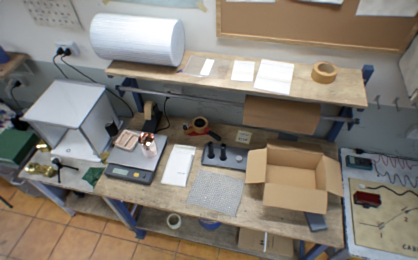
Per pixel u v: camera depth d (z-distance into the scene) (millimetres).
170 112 1861
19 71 1895
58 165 1640
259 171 1354
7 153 1760
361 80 1194
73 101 1626
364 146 1675
